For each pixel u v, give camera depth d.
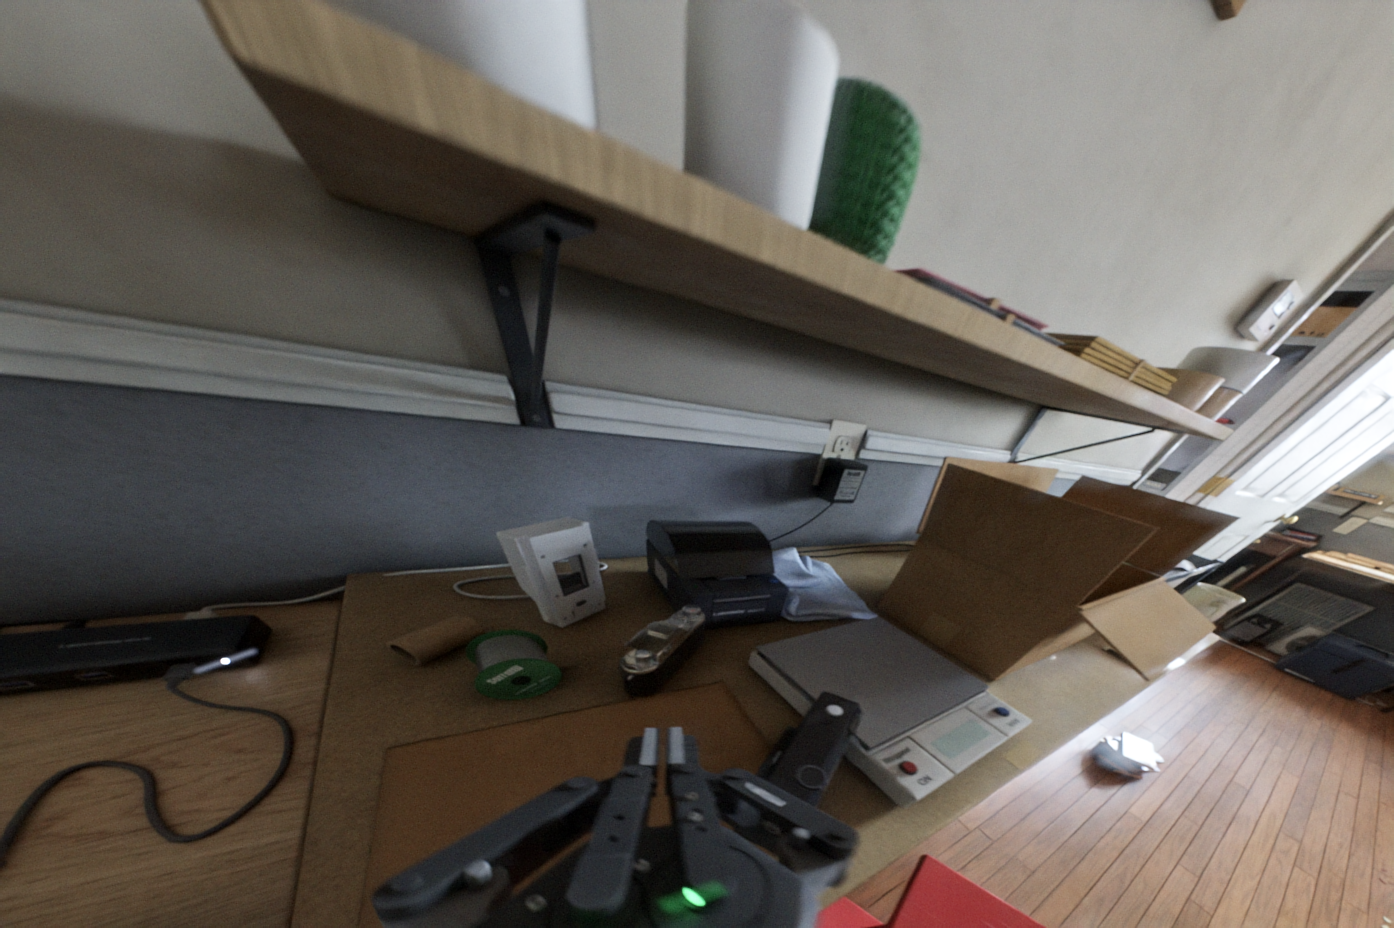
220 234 0.251
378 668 0.331
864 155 0.201
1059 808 1.236
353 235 0.273
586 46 0.137
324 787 0.247
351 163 0.171
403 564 0.451
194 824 0.247
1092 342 0.354
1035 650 0.455
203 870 0.230
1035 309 0.584
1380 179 0.714
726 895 0.095
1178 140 0.488
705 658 0.421
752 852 0.113
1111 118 0.435
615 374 0.405
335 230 0.268
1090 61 0.388
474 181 0.158
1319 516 2.506
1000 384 0.524
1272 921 1.051
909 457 0.694
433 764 0.270
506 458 0.418
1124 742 1.438
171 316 0.265
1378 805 1.540
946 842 1.067
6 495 0.289
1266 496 1.885
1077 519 0.336
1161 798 1.354
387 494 0.394
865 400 0.569
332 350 0.304
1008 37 0.348
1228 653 2.548
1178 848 1.192
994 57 0.354
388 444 0.365
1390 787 1.653
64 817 0.239
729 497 0.589
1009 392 0.625
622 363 0.401
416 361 0.329
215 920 0.214
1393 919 1.124
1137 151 0.476
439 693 0.321
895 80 0.336
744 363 0.455
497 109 0.124
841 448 0.616
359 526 0.404
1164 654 0.405
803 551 0.726
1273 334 0.966
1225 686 2.150
